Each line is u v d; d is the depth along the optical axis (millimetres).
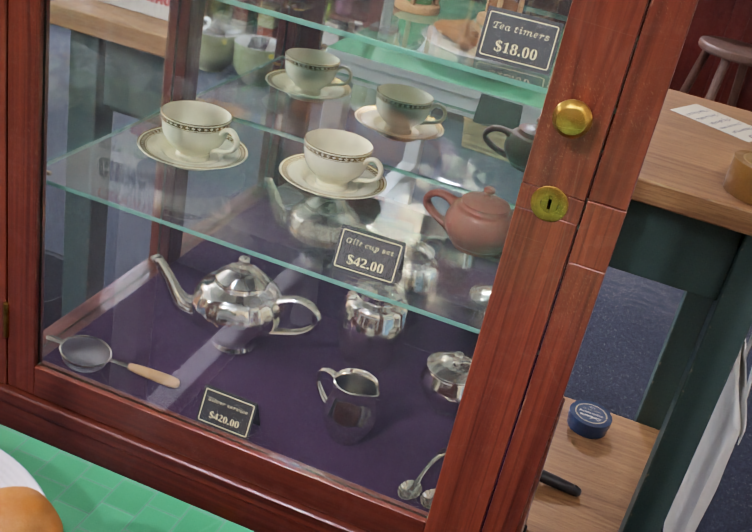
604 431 1838
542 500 1652
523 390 933
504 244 878
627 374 2526
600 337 2678
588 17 771
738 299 1299
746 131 1567
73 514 722
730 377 1498
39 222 1064
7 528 566
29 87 987
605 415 1866
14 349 1151
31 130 1009
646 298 2957
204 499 1144
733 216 1236
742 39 3941
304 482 1079
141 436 1137
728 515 2076
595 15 769
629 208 1320
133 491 756
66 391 1150
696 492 1446
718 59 4004
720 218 1243
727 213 1237
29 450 774
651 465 1450
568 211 844
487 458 980
